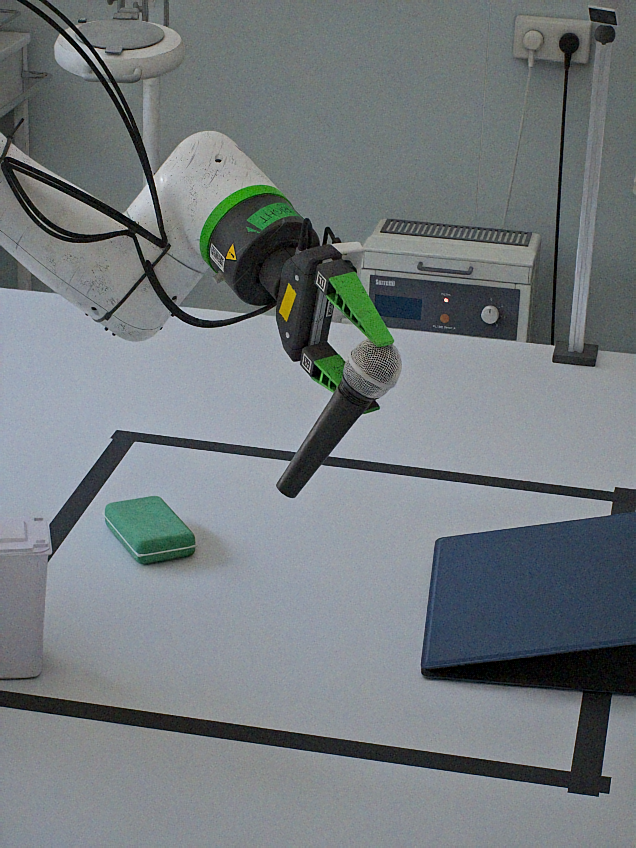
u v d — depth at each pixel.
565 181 4.123
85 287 2.046
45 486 2.374
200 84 4.195
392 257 3.979
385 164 4.183
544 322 4.247
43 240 2.023
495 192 4.160
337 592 2.156
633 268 4.165
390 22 4.068
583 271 2.772
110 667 1.993
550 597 2.070
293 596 2.144
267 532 2.283
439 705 1.949
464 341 2.871
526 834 1.755
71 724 1.893
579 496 2.402
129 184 4.311
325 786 1.813
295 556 2.231
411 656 2.035
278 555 2.231
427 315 4.009
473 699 1.962
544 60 4.036
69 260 2.031
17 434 2.510
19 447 2.474
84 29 3.210
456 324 4.004
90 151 4.299
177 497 2.359
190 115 4.225
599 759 1.870
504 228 4.186
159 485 2.388
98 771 1.821
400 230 4.093
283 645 2.046
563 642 1.978
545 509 2.366
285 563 2.214
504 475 2.451
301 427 2.564
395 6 4.053
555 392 2.705
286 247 1.974
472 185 4.164
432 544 2.271
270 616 2.102
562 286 4.209
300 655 2.029
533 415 2.628
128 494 2.362
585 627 1.997
